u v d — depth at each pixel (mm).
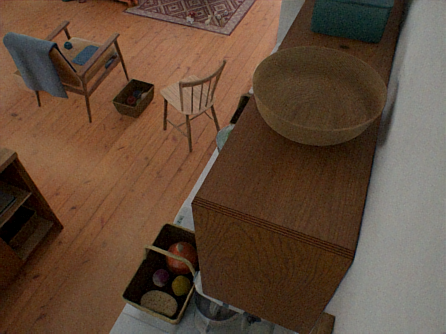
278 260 709
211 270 876
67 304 2484
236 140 783
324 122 810
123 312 1611
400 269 340
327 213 666
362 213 679
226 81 4059
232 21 4882
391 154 570
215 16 4965
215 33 4698
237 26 4810
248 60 4318
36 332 2368
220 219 680
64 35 4657
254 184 708
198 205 676
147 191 3092
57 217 2925
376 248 469
